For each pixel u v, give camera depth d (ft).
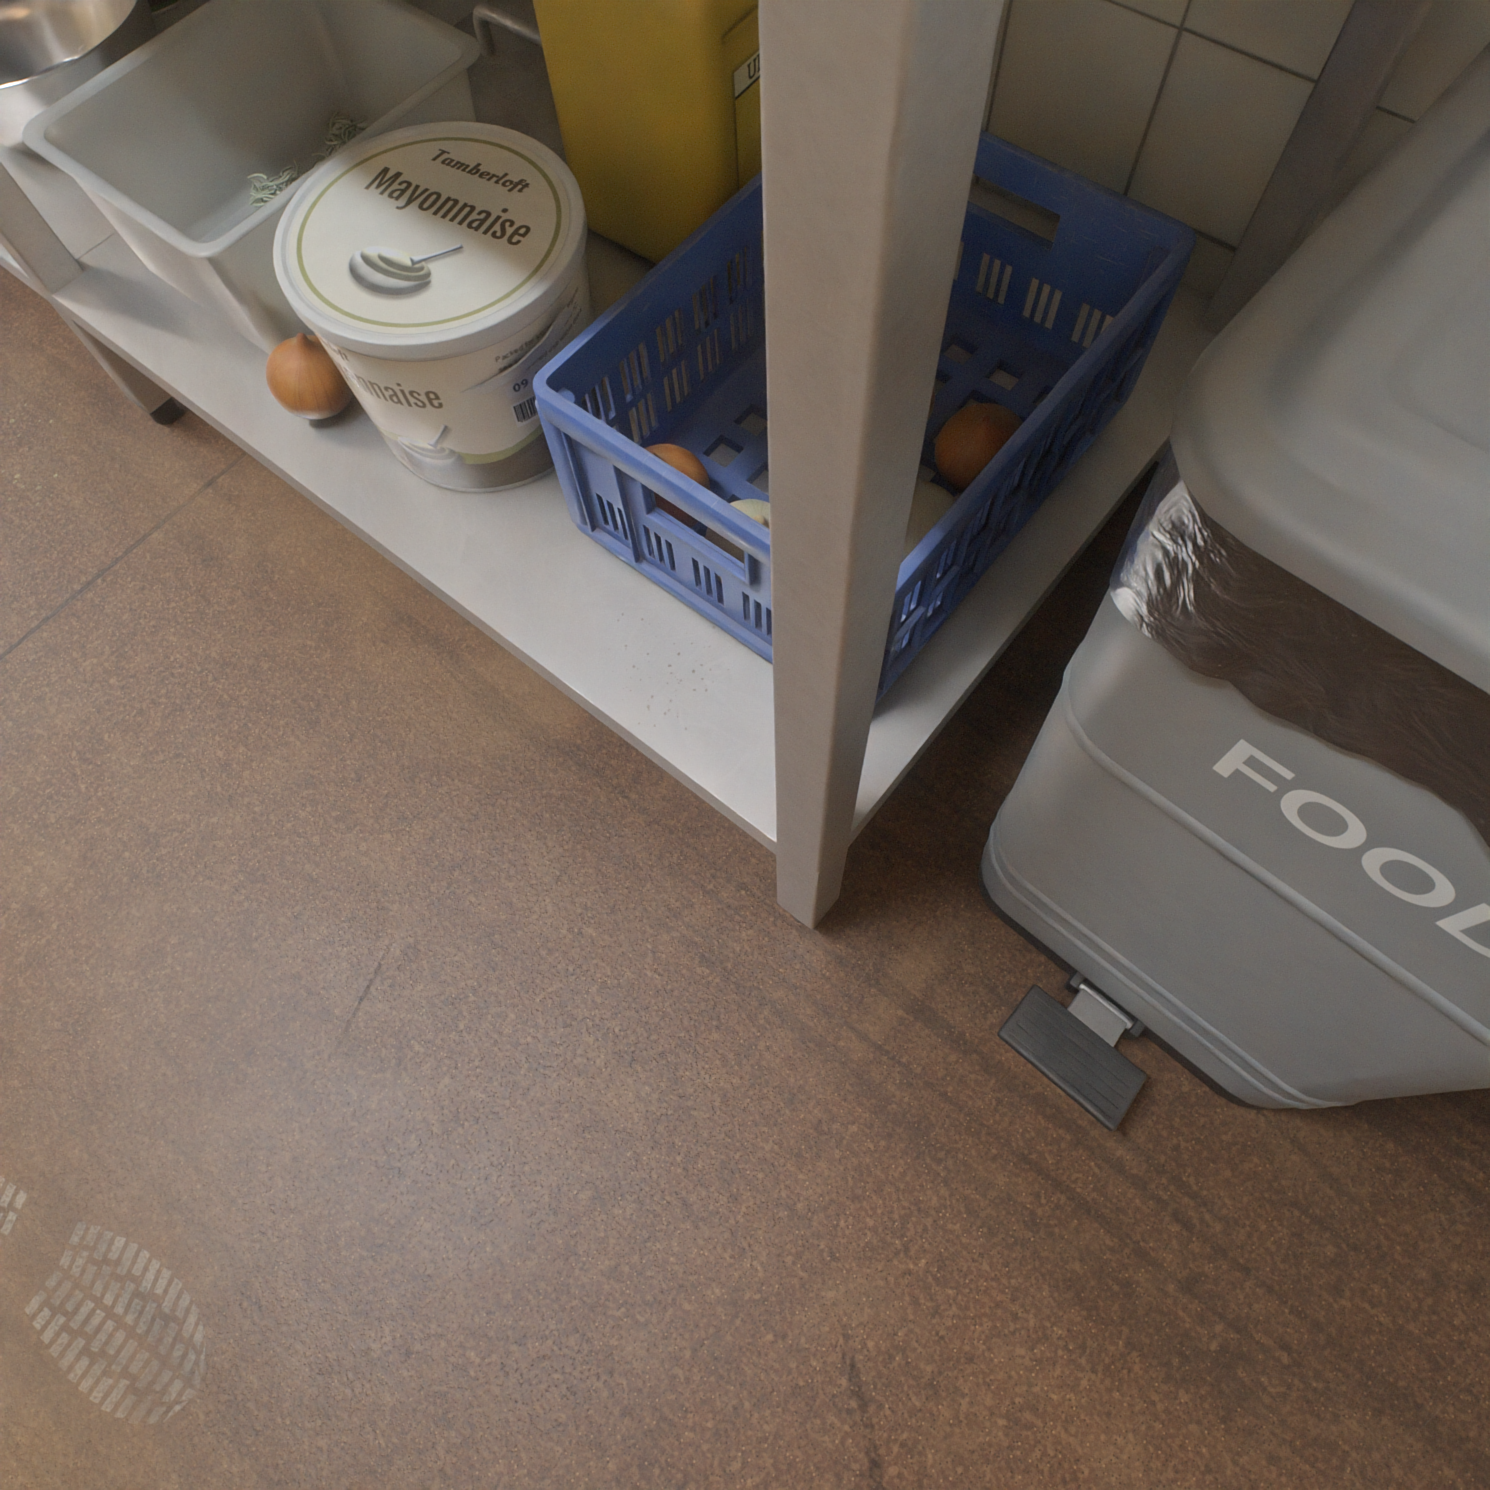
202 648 3.500
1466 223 1.265
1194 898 2.007
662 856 3.109
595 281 3.200
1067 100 2.964
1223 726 1.541
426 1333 2.624
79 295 3.297
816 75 0.729
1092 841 2.144
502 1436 2.524
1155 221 2.418
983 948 2.944
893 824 3.111
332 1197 2.768
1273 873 1.739
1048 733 2.072
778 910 3.022
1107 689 1.715
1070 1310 2.567
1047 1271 2.605
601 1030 2.909
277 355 2.869
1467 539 1.114
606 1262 2.668
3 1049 2.979
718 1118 2.796
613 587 2.736
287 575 3.604
